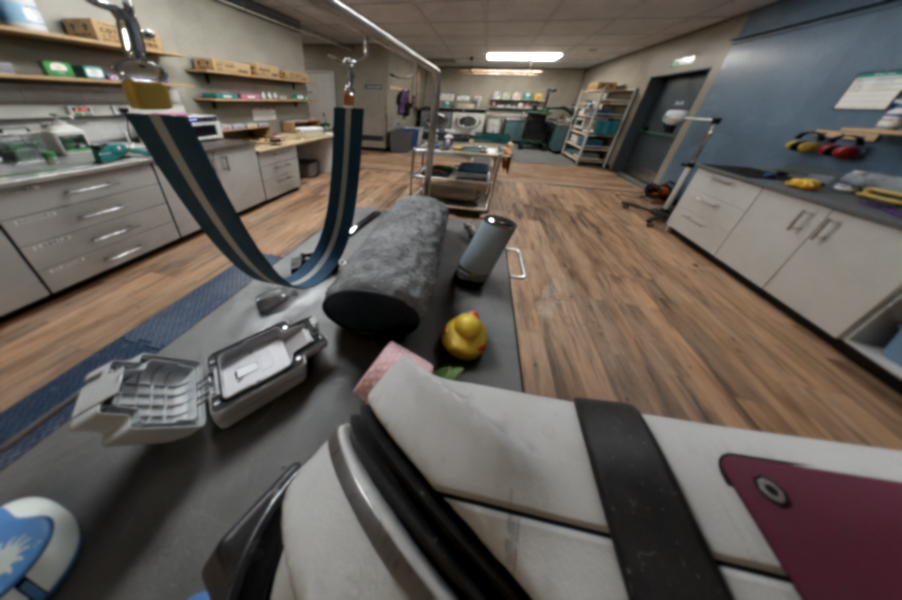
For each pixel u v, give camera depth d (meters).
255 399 0.356
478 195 2.433
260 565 0.080
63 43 1.389
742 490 0.051
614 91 3.985
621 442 0.060
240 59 2.368
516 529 0.050
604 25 2.720
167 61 1.844
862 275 1.001
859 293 1.000
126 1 0.134
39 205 1.040
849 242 1.050
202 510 0.278
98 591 0.231
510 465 0.057
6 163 1.161
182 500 0.284
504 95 6.215
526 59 4.887
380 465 0.060
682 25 2.626
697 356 1.014
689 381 0.920
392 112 4.712
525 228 2.009
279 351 0.425
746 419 0.812
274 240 1.713
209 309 1.140
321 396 0.388
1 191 0.950
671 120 2.283
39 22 1.210
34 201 1.026
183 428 0.303
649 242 1.868
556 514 0.052
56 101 1.397
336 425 0.354
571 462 0.058
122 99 1.648
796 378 0.944
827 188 1.314
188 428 0.307
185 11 1.894
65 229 1.119
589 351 1.018
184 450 0.324
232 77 2.326
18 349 0.943
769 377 0.944
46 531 0.232
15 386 0.827
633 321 1.170
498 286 0.635
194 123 1.786
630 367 0.961
